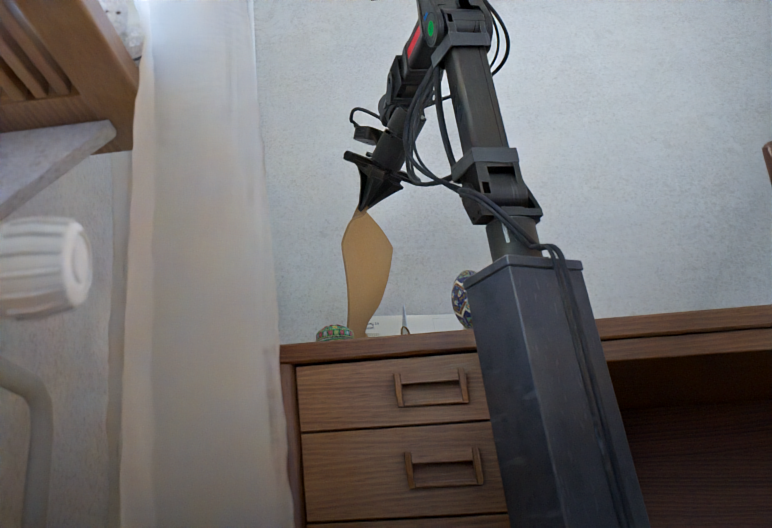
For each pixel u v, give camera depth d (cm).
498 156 111.7
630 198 186.5
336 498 105.2
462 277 121.2
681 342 107.2
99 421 100.8
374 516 103.4
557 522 84.7
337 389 112.2
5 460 76.8
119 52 70.6
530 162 195.5
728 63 199.2
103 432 101.6
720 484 144.5
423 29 130.4
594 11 213.8
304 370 114.3
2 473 75.9
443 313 180.9
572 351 94.4
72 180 103.2
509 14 218.2
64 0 62.5
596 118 198.2
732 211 180.8
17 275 45.0
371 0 228.7
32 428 74.1
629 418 152.5
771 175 86.4
